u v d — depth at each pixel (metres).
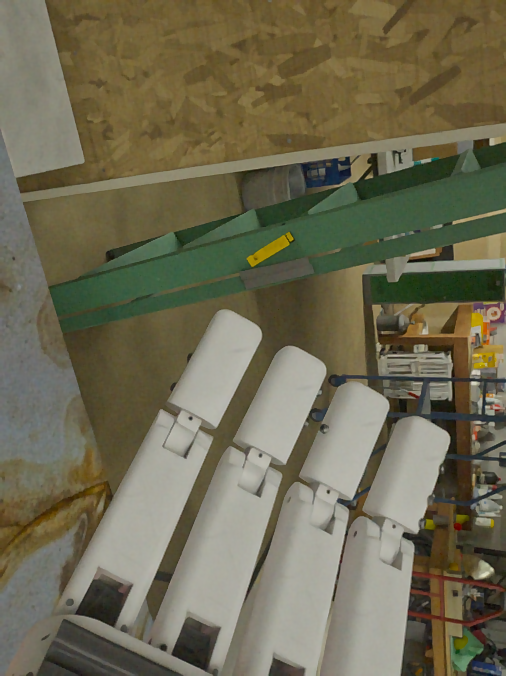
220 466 0.139
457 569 3.685
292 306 3.420
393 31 0.811
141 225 1.978
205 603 0.113
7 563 0.476
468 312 6.043
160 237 1.595
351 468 0.142
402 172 1.314
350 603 0.128
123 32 0.968
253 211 1.503
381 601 0.129
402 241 1.001
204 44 0.923
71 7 0.986
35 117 0.918
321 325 3.977
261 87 0.916
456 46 0.788
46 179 1.157
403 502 0.143
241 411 2.742
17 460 0.488
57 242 1.600
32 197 1.185
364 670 0.118
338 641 0.124
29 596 0.498
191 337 2.299
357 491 3.893
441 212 0.958
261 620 0.118
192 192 2.308
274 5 0.858
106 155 1.079
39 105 0.926
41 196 1.174
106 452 1.798
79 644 0.087
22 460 0.493
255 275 1.110
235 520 0.126
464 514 6.279
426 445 0.148
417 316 6.476
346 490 0.140
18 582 0.487
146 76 0.984
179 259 1.156
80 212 1.688
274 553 0.132
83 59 1.017
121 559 0.111
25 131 0.898
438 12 0.780
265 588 0.125
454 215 0.955
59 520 0.534
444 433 0.151
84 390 1.704
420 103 0.835
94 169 1.102
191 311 2.299
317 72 0.873
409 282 5.007
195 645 0.110
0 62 0.851
